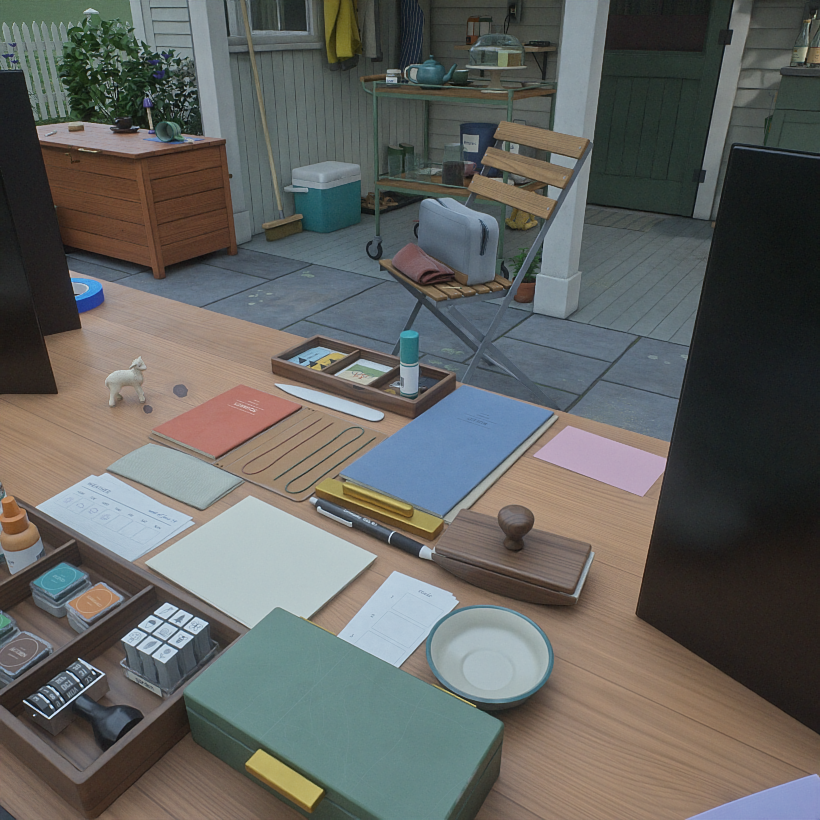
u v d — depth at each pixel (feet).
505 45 15.232
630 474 2.198
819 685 1.365
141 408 2.558
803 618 1.348
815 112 11.736
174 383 2.733
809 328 1.178
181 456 2.260
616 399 7.866
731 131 14.045
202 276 11.527
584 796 1.290
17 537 1.686
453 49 16.483
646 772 1.332
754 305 1.236
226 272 11.716
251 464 2.229
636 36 14.715
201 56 11.705
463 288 6.587
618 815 1.260
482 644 1.567
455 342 9.229
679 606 1.567
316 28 13.650
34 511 1.851
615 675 1.528
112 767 1.248
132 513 2.013
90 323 3.262
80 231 12.061
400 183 11.539
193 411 2.497
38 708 1.359
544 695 1.482
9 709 1.388
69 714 1.373
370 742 1.228
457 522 1.844
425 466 2.192
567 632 1.634
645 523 1.988
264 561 1.818
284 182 13.988
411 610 1.686
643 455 2.294
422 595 1.730
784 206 1.149
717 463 1.386
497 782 1.313
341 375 2.748
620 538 1.930
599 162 15.587
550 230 9.567
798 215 1.137
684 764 1.346
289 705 1.294
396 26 15.552
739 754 1.365
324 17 13.565
